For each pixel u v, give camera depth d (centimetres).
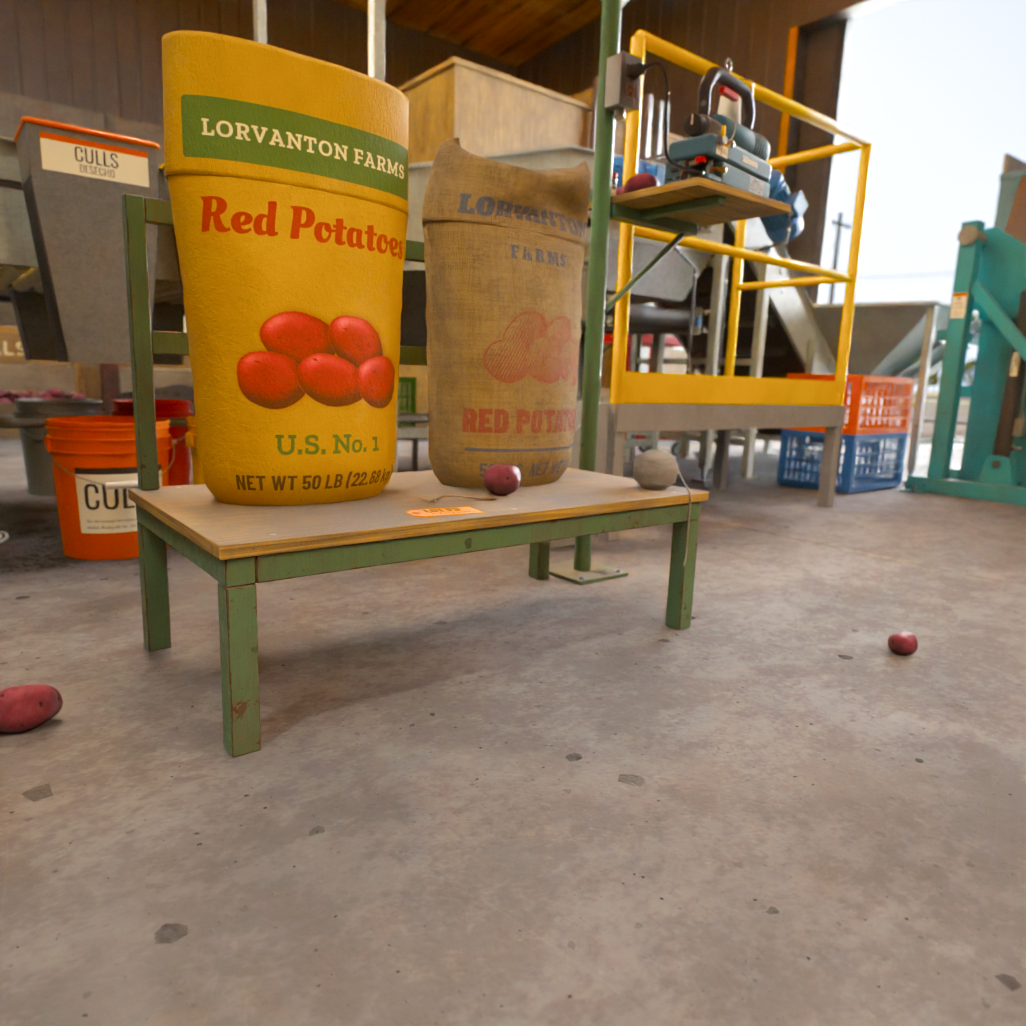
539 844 84.2
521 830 86.6
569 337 152.4
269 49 109.4
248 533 100.8
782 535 263.3
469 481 147.7
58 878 75.8
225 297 112.2
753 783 98.7
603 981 65.3
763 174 184.4
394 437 135.0
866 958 69.0
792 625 164.5
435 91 559.9
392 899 74.5
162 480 206.8
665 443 638.3
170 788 92.6
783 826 89.3
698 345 490.1
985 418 381.6
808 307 447.3
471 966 66.5
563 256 150.0
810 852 84.5
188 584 178.9
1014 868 82.9
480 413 143.0
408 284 294.2
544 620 161.8
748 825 89.2
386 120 123.4
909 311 417.5
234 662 98.1
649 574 203.5
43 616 153.1
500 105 567.5
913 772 103.0
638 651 145.3
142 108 831.5
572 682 129.3
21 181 193.0
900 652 147.1
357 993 63.1
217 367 114.5
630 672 134.7
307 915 71.9
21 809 87.2
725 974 66.6
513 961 67.2
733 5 834.2
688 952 69.0
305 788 93.7
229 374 114.2
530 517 125.1
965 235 361.5
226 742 101.8
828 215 794.7
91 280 191.0
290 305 114.4
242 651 98.5
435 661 136.6
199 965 65.5
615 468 238.9
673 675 134.0
